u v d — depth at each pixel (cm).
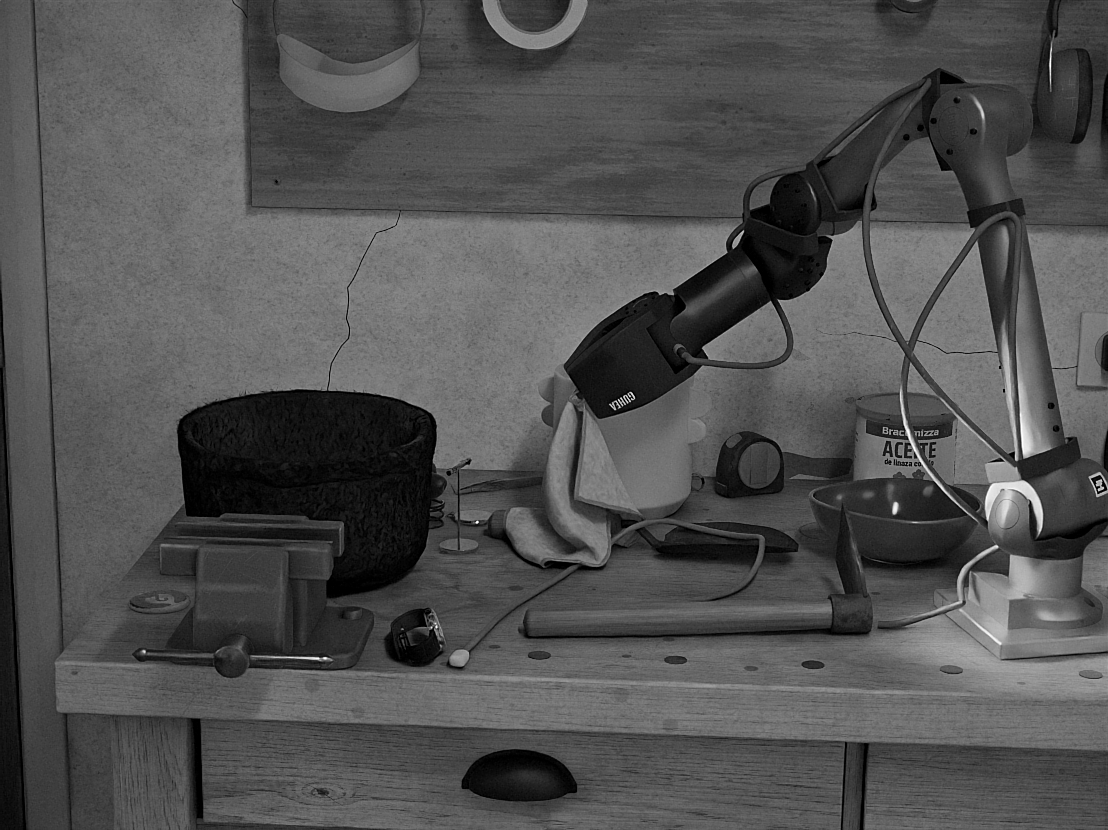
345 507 201.4
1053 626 195.2
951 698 184.5
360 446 221.8
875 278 188.8
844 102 236.7
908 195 238.7
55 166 246.0
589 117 238.9
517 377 248.4
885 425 229.6
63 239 247.9
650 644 195.0
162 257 247.7
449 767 195.1
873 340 244.7
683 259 243.8
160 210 246.3
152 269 248.1
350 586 205.5
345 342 248.6
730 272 216.8
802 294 243.9
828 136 237.7
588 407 226.8
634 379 216.6
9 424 252.9
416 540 209.3
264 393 221.5
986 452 246.9
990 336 243.6
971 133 193.6
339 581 203.9
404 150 241.2
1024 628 195.5
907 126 203.0
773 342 245.5
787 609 196.6
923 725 185.3
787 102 237.1
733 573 214.9
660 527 229.6
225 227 246.4
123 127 244.3
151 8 240.9
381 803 196.4
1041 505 192.1
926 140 237.1
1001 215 194.0
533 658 191.0
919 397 237.3
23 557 256.6
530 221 243.9
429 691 187.5
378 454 201.8
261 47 239.4
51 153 245.6
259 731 195.5
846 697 185.1
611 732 187.3
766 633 198.1
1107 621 197.6
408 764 195.3
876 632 198.8
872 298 243.5
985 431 246.3
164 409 252.1
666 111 238.2
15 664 261.8
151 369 251.0
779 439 248.3
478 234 244.7
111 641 194.0
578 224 243.6
